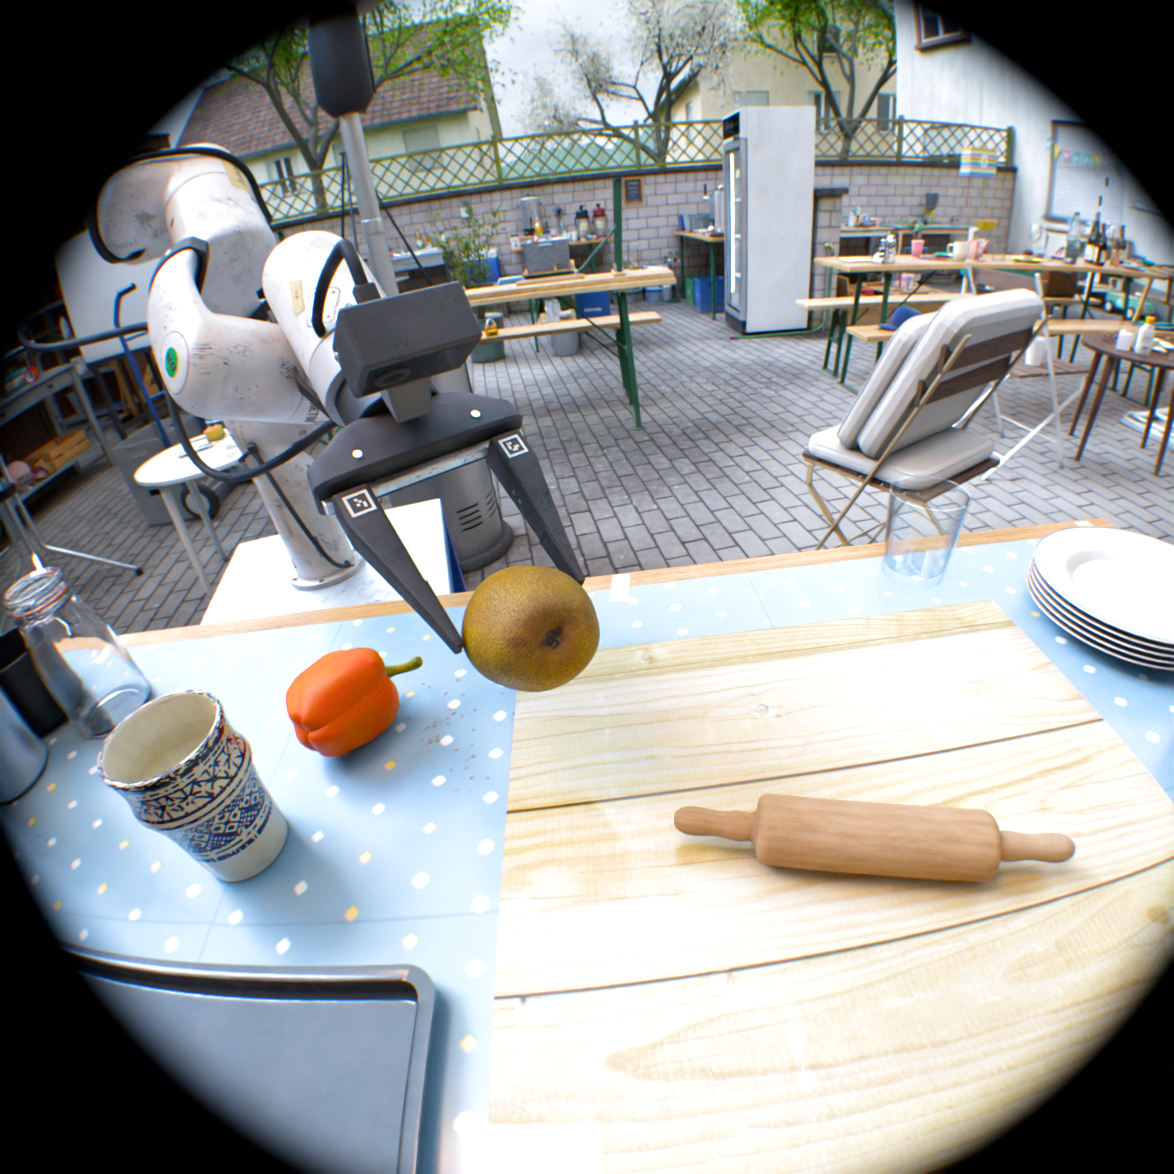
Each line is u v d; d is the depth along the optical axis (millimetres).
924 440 1518
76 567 2502
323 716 408
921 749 402
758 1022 274
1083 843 326
